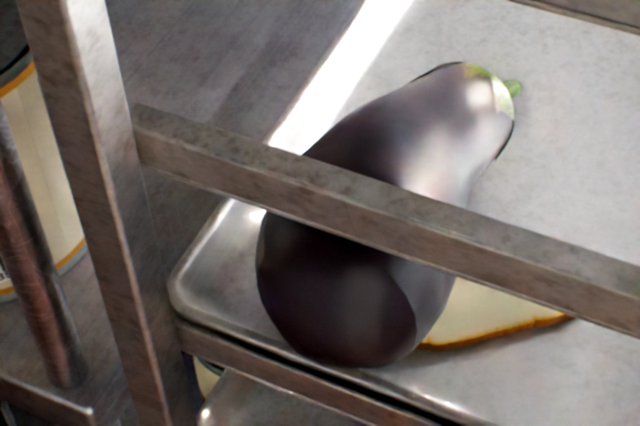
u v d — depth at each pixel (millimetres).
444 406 581
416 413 607
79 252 785
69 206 753
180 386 651
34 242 621
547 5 365
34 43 456
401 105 628
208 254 660
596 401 607
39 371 729
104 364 731
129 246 541
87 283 774
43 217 735
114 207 517
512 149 729
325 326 560
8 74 650
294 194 493
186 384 659
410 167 581
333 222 495
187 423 679
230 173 503
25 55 657
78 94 467
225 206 673
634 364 621
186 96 891
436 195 580
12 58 662
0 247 622
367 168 573
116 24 950
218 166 503
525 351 629
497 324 631
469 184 636
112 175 505
